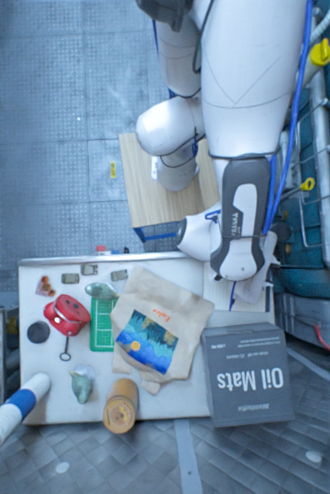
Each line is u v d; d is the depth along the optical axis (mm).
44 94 1663
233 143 293
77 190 1624
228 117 279
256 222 347
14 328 1312
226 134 292
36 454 618
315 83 893
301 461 559
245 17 212
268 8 205
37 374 714
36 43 1684
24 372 721
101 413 713
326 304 1026
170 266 737
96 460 590
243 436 646
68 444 648
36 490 518
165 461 577
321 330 1044
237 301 722
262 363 632
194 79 421
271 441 624
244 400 627
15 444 657
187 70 405
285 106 277
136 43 1680
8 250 1604
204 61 264
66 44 1683
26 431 708
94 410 714
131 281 717
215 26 231
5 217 1616
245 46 225
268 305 721
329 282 989
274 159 288
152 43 1680
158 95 1659
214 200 898
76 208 1617
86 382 644
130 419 605
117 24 1689
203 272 735
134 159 908
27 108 1658
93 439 662
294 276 1101
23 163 1637
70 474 554
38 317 730
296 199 1098
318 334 988
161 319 699
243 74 241
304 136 1020
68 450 626
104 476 544
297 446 603
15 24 1693
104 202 1619
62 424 731
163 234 1470
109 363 721
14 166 1636
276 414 624
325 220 870
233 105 267
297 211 1095
